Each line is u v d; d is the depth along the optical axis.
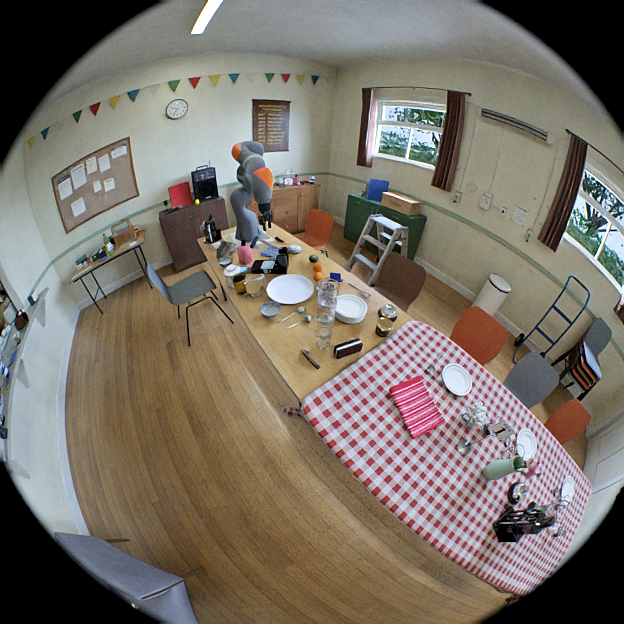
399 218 2.401
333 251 3.048
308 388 0.784
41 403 0.542
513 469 0.362
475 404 0.659
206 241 1.616
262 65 1.450
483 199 1.710
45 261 1.008
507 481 0.433
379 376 0.828
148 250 2.339
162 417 1.189
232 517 0.791
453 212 2.134
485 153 1.407
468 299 2.450
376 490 0.499
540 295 1.559
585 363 0.876
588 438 0.704
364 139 2.417
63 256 1.302
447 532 0.346
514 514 0.303
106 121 0.791
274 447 1.182
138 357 1.521
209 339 1.774
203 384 1.452
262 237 1.670
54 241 1.084
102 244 1.748
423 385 0.782
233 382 1.500
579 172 0.550
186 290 1.595
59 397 0.853
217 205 2.308
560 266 1.230
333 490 0.995
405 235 2.079
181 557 0.451
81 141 0.689
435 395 0.766
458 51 0.596
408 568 0.522
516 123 0.847
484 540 0.269
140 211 1.931
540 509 0.192
